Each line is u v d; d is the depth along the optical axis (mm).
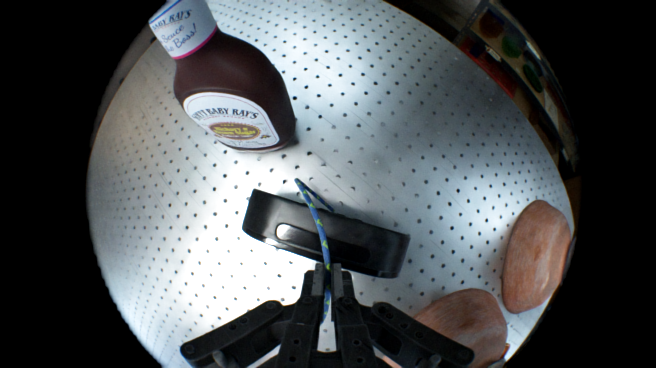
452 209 270
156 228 256
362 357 59
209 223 259
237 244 257
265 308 89
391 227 265
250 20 307
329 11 312
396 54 301
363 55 298
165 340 225
